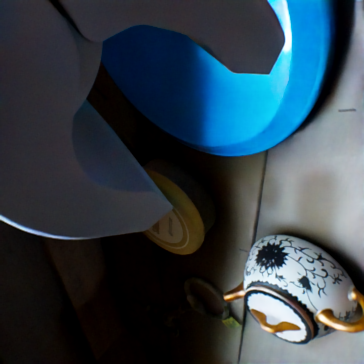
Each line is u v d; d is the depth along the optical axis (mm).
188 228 446
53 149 110
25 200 116
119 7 95
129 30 348
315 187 360
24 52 91
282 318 389
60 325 784
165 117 384
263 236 445
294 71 275
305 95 288
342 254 388
